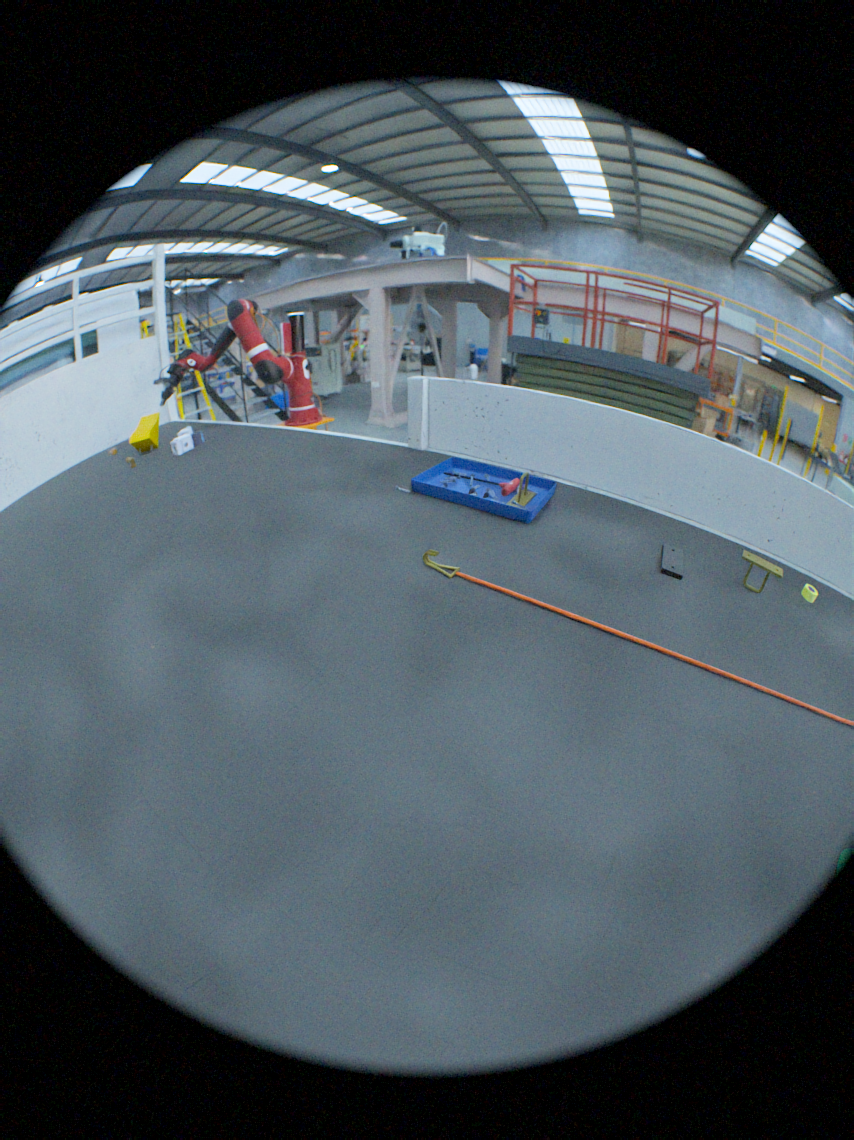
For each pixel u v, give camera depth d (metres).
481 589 0.642
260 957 0.188
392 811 0.342
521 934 0.227
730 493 0.780
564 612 0.585
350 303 6.499
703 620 0.571
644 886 0.246
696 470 0.812
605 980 0.165
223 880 0.251
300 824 0.321
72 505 1.029
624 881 0.257
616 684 0.473
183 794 0.323
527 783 0.367
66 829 0.226
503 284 4.326
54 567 0.682
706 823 0.288
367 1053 0.108
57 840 0.205
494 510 0.854
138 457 1.437
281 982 0.169
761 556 0.762
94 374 1.463
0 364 0.771
